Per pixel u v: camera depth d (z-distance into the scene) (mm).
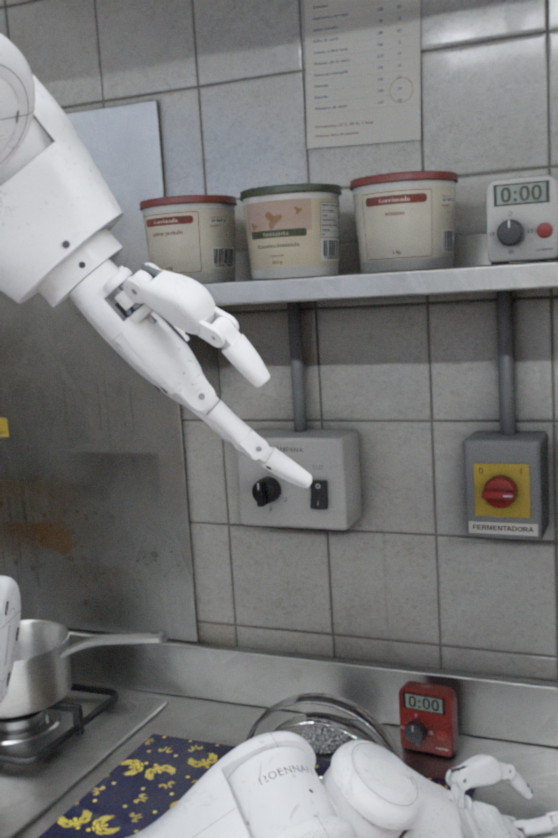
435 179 980
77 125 1311
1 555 1486
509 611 1183
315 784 687
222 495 1321
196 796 681
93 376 1365
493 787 1084
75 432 1393
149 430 1342
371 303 1192
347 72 1156
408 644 1245
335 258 1069
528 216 929
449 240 1007
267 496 1185
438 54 1113
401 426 1201
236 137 1229
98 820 1059
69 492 1415
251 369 485
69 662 1296
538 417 1132
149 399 1334
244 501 1224
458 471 1181
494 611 1190
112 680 1420
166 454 1337
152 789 1118
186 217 1082
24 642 1368
